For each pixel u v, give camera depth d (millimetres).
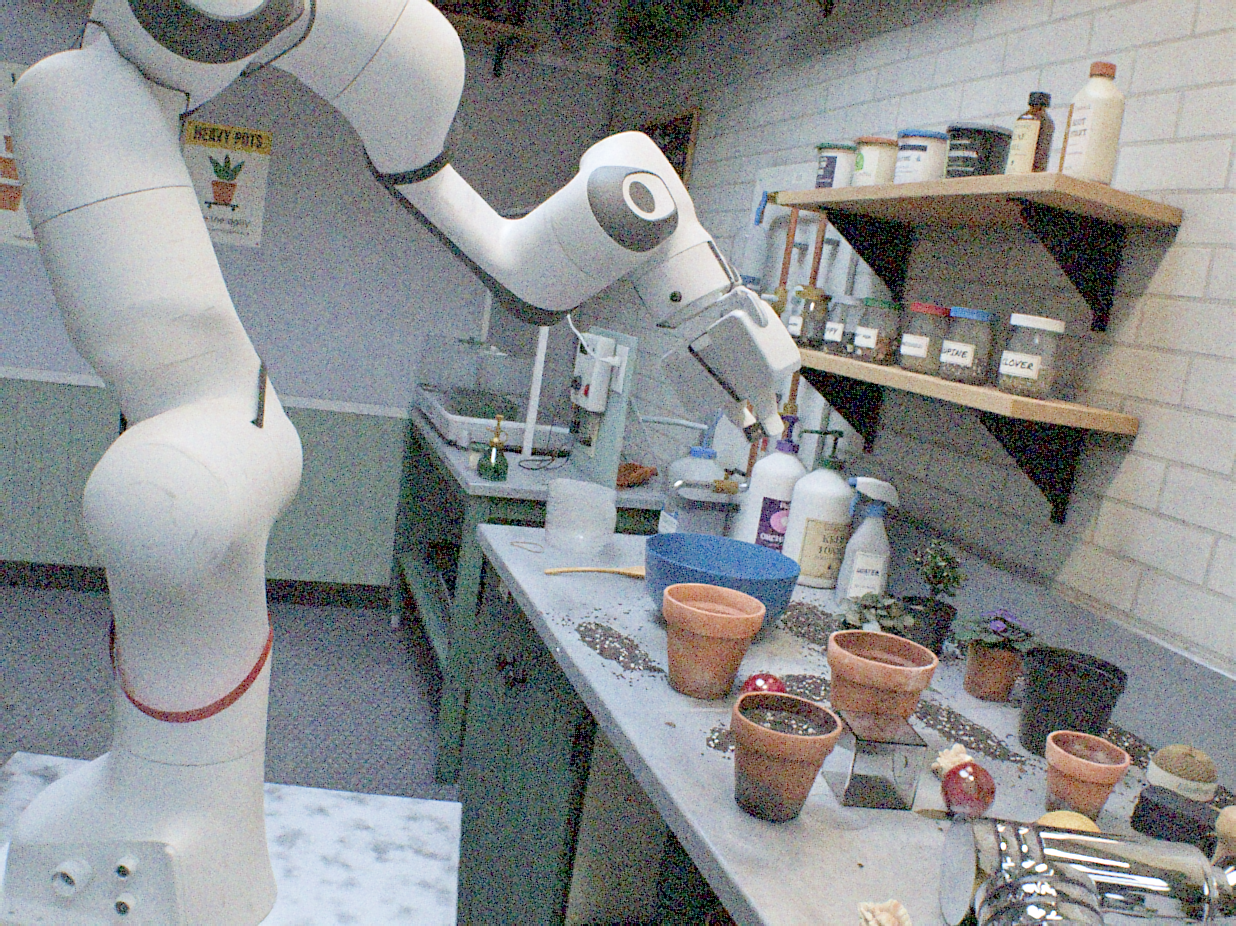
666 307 961
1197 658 1256
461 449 3032
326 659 3455
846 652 1147
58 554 3615
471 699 2005
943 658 1572
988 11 1786
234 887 716
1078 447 1503
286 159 3589
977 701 1397
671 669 1277
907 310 1969
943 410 1837
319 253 3698
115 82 615
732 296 918
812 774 965
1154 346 1386
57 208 605
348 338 3797
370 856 854
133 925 687
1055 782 1049
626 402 2685
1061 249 1431
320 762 2740
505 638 1787
